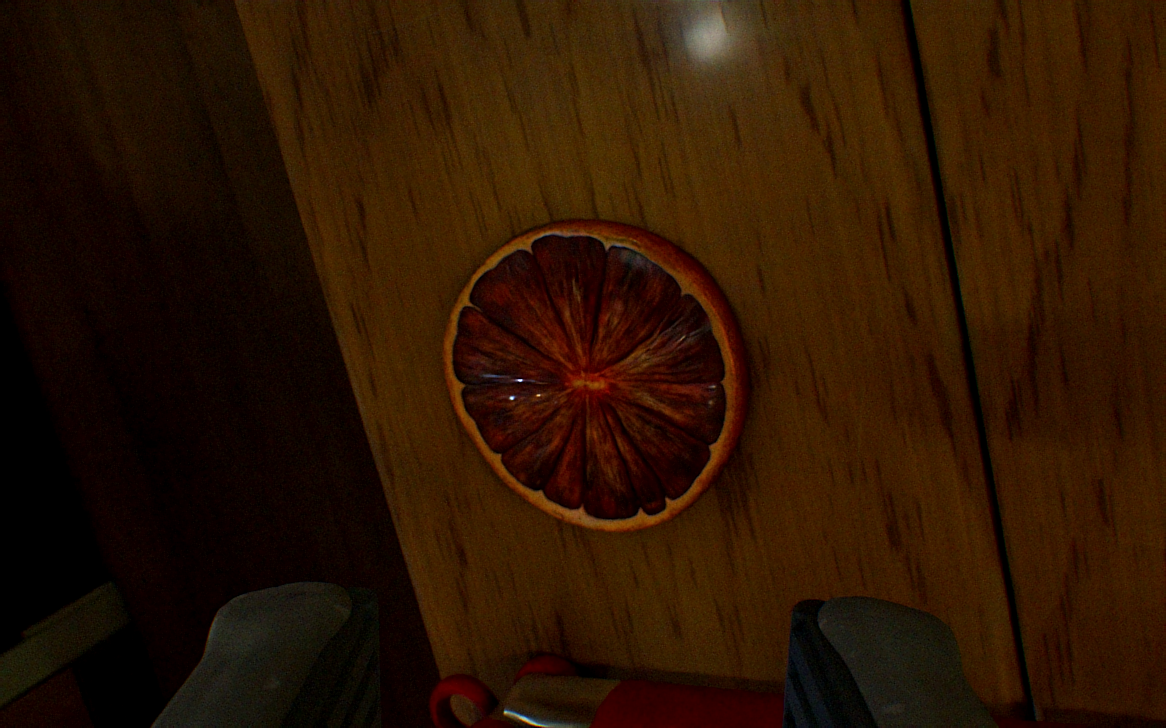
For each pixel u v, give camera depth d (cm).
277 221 139.3
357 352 22.1
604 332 19.1
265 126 135.5
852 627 8.9
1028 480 17.2
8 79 151.7
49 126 151.1
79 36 143.9
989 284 16.5
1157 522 16.5
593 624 21.6
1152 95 14.9
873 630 8.8
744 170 17.6
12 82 151.5
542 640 22.3
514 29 18.5
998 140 15.9
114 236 152.2
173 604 171.0
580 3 17.9
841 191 17.0
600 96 18.2
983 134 15.9
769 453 18.9
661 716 19.3
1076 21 15.0
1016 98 15.6
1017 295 16.4
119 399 162.0
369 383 22.2
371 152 20.5
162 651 175.8
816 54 16.6
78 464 170.4
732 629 20.3
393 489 22.8
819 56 16.6
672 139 17.9
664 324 18.6
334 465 147.9
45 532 165.8
